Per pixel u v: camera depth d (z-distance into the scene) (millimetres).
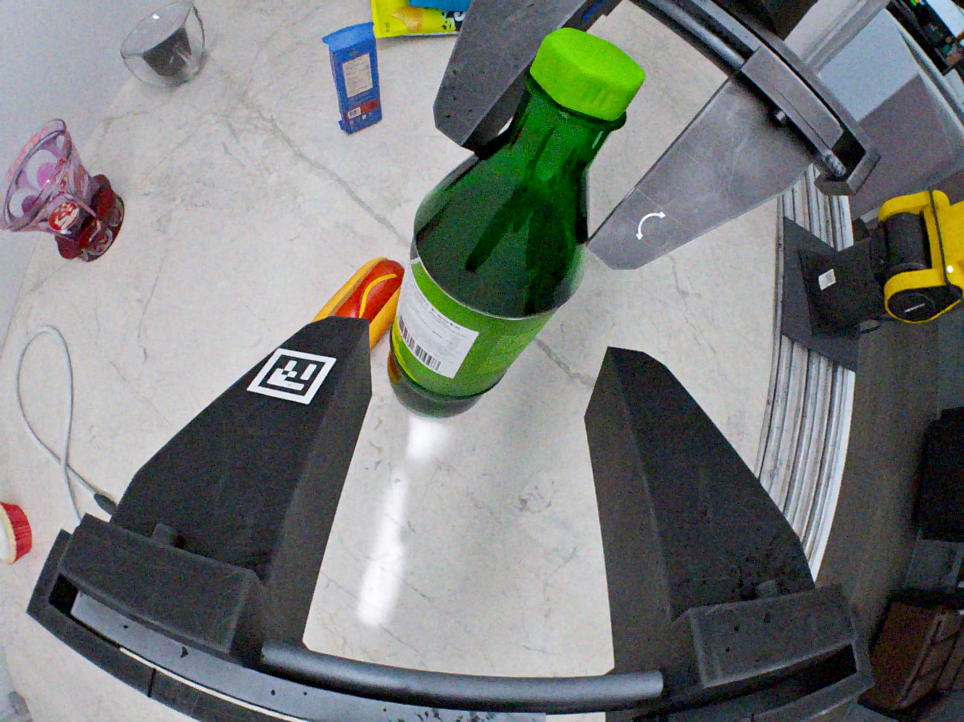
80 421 298
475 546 321
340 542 312
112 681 255
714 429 91
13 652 222
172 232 332
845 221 420
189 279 328
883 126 770
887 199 765
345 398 96
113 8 250
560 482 335
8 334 294
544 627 316
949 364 1406
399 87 374
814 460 361
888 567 1191
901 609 979
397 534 317
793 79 84
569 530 330
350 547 312
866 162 88
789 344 353
